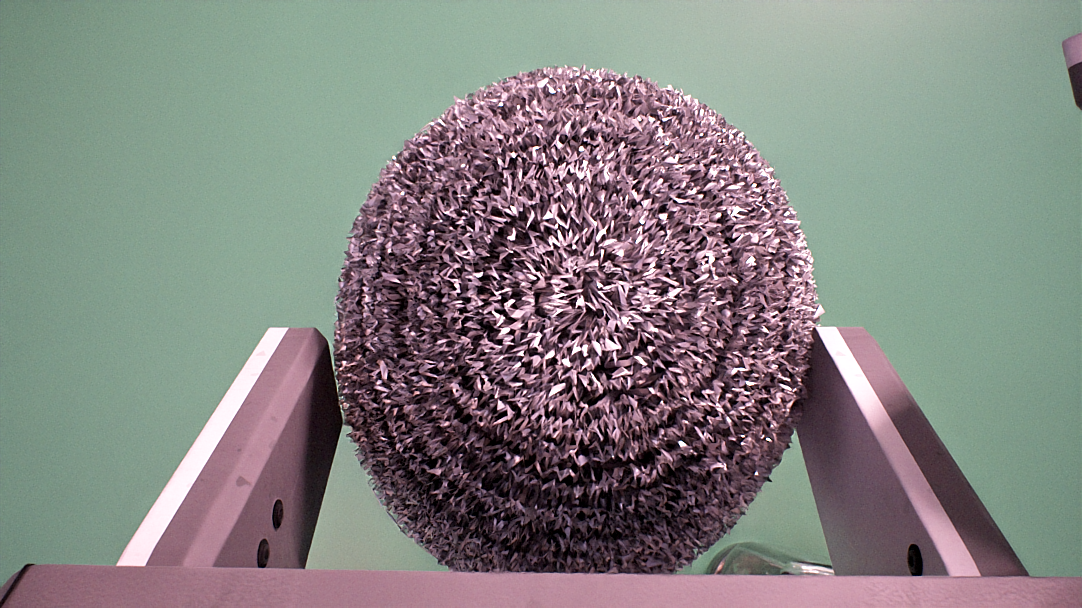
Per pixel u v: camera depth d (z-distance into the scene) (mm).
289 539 114
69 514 343
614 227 112
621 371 106
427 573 71
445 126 132
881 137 387
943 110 391
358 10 382
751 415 117
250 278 361
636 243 111
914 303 376
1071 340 378
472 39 383
